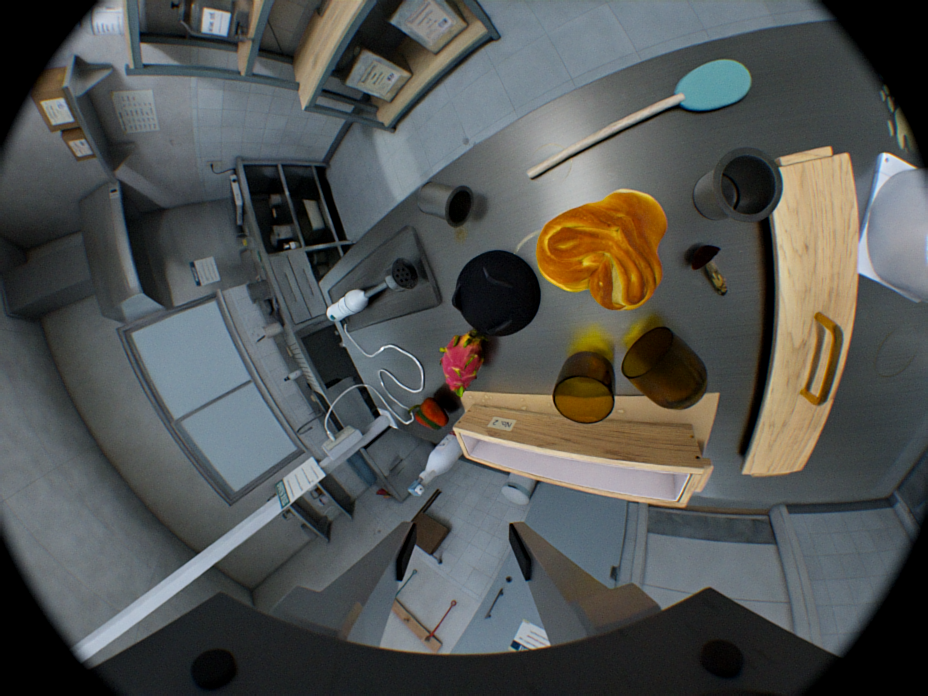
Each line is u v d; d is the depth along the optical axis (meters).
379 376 0.710
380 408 0.864
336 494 1.949
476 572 1.140
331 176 1.672
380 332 0.593
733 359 0.169
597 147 0.174
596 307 0.258
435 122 0.967
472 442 0.446
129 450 0.654
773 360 0.125
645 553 0.902
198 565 0.249
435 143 1.035
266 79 0.483
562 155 0.192
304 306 1.476
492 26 0.494
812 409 0.096
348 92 0.951
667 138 0.130
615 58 0.419
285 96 0.760
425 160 1.123
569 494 1.175
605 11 0.308
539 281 0.289
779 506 0.520
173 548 0.633
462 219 0.298
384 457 1.888
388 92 0.851
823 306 0.075
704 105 0.088
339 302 0.546
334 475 1.979
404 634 0.787
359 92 0.987
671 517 1.015
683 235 0.164
